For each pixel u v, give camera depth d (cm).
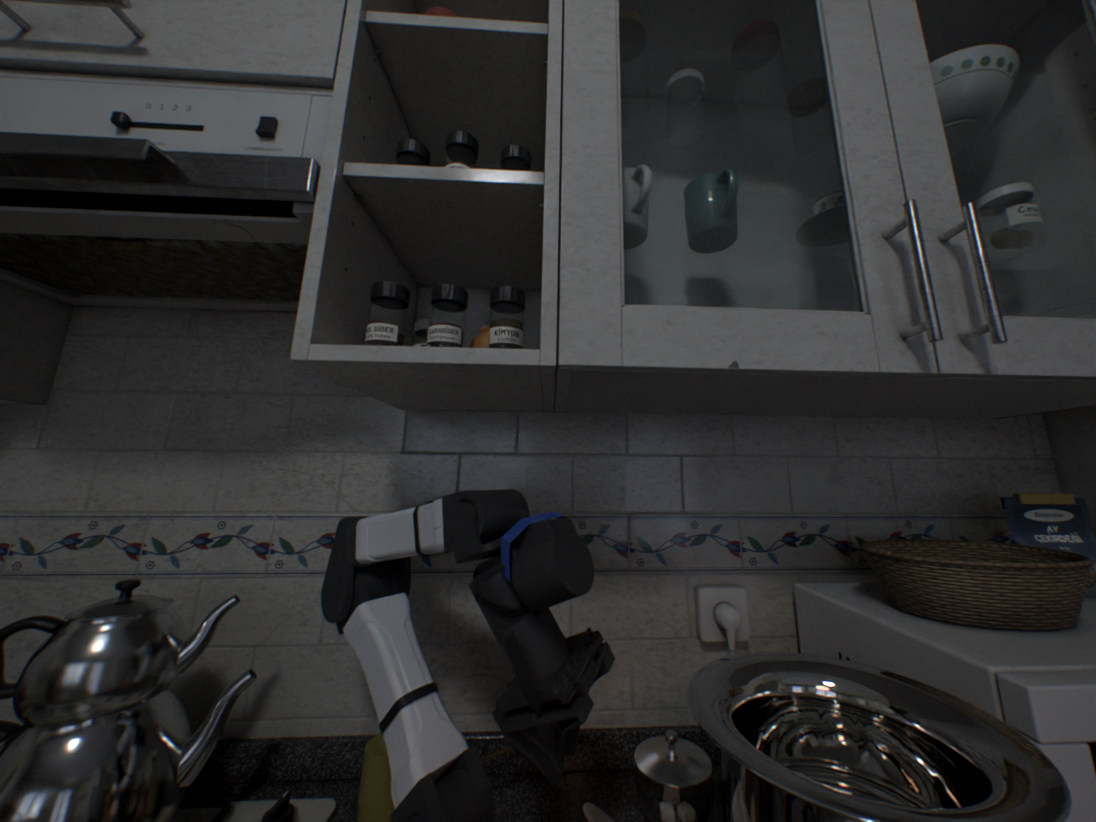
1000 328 44.3
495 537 42.1
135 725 45.8
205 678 64.7
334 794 58.8
